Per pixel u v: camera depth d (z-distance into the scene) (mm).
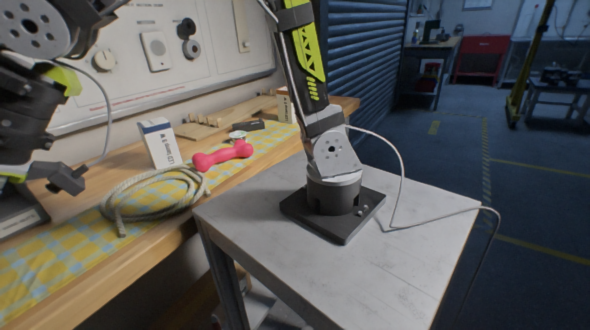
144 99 826
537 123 3136
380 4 2486
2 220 457
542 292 1259
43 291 368
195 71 959
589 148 2517
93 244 446
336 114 354
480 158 2450
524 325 1131
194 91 961
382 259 361
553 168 2233
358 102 1188
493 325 1137
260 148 760
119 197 569
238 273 1106
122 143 827
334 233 389
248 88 1261
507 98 3590
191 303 996
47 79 257
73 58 281
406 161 2469
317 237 404
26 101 252
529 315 1167
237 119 973
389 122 3416
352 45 2112
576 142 2643
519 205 1830
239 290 600
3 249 447
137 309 1005
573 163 2289
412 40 3921
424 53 3524
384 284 327
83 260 415
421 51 3532
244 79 1167
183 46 888
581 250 1465
